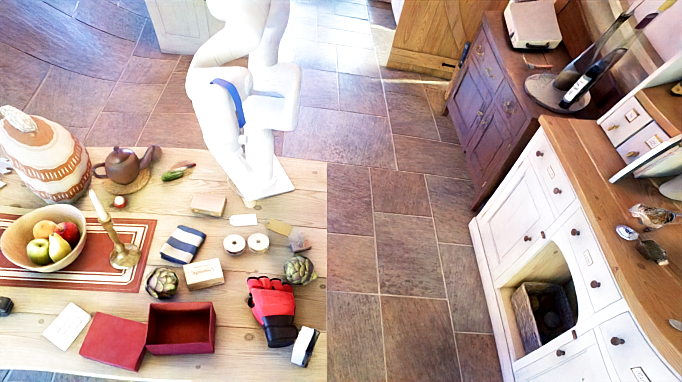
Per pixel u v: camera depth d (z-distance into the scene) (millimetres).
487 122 2225
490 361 1931
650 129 1437
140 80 2712
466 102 2519
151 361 945
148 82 2709
